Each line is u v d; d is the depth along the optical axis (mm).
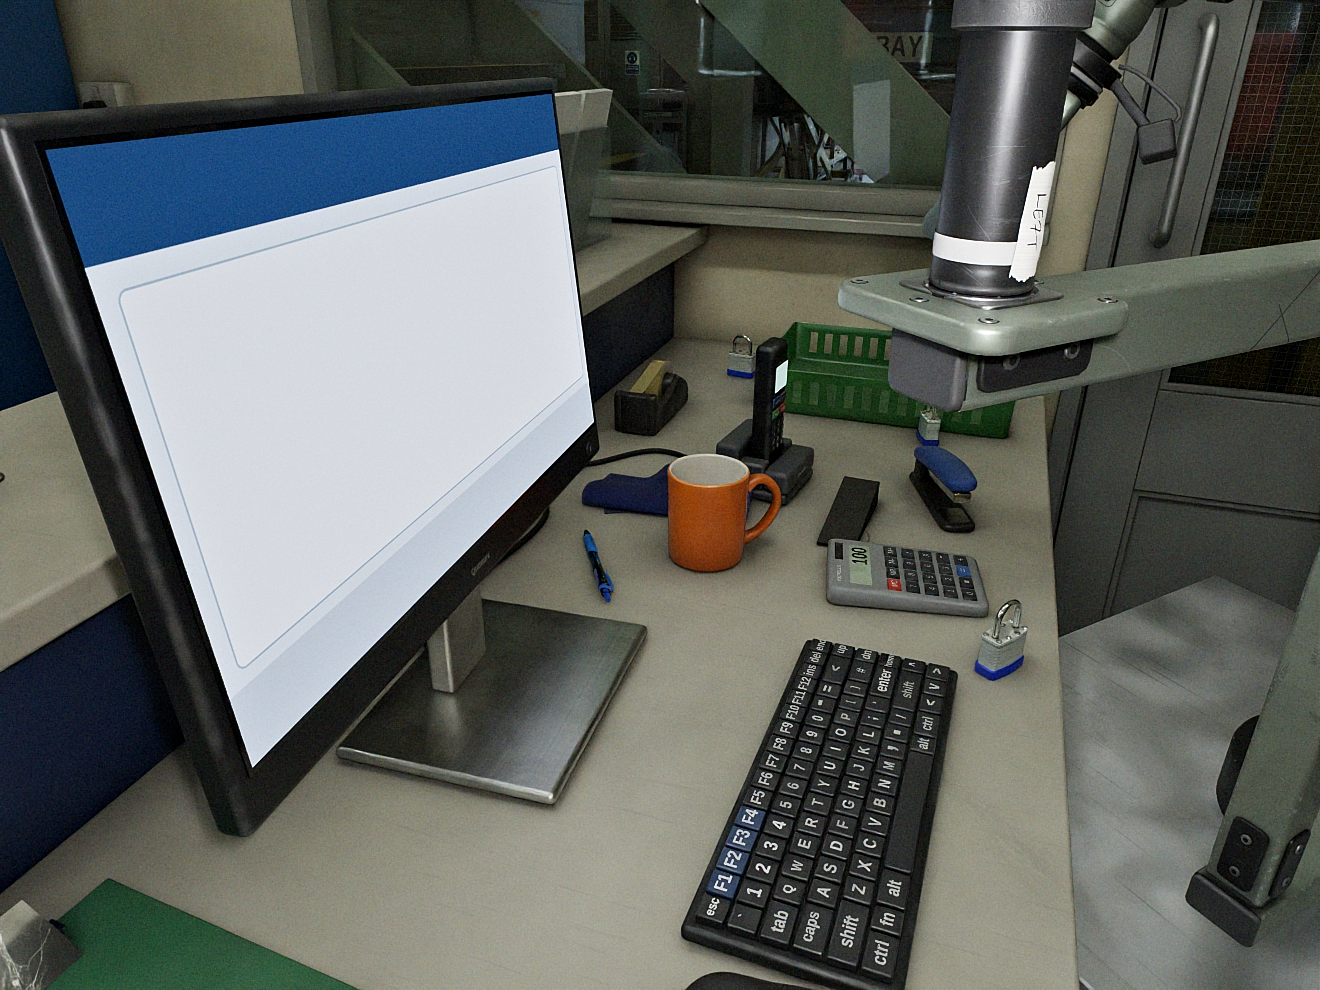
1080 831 706
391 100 579
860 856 580
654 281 1546
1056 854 607
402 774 670
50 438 705
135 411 403
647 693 756
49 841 604
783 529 1014
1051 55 232
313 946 542
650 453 1200
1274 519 1498
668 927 555
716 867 573
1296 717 488
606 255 1333
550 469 825
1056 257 1436
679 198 1583
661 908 567
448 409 654
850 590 867
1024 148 241
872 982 509
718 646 815
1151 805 731
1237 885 536
